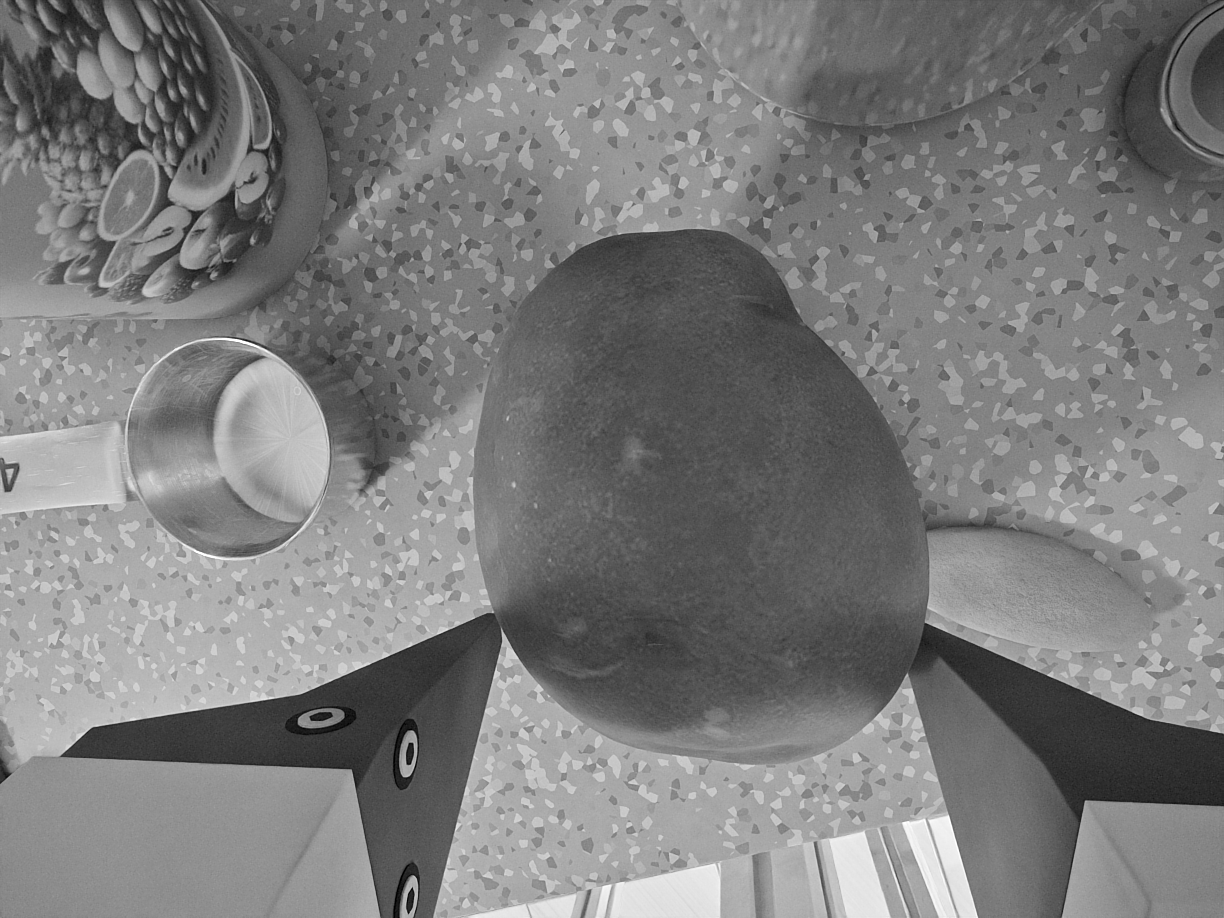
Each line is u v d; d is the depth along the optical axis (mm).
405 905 94
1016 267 151
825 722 107
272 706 100
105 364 185
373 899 87
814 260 157
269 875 69
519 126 163
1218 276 146
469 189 166
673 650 101
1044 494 155
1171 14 142
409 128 167
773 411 100
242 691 190
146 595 191
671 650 101
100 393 186
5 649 199
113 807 78
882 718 165
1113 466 152
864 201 154
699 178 158
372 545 179
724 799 173
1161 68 132
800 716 104
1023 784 86
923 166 151
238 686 190
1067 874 76
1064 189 148
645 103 158
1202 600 153
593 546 102
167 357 154
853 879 1109
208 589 188
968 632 160
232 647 189
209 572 187
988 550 154
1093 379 151
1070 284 150
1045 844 81
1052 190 148
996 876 94
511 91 162
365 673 112
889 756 166
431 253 169
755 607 96
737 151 157
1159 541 153
